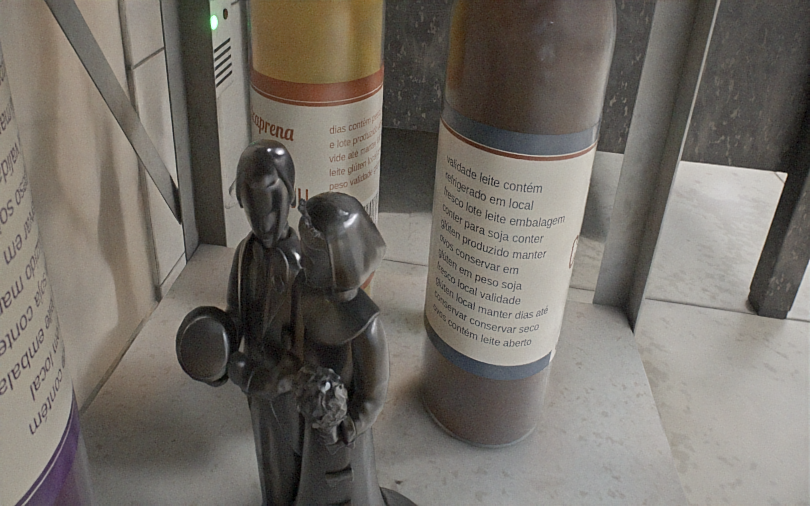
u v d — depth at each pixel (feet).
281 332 0.813
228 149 2.523
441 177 1.068
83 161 1.546
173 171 2.023
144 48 1.757
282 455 0.920
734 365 2.242
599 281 1.571
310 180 1.157
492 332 1.068
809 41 2.162
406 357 1.408
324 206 0.667
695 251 2.896
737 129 2.336
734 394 2.118
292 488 0.946
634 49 2.306
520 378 1.109
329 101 1.098
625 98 2.384
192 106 1.627
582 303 1.590
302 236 0.675
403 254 2.822
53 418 0.525
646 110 1.378
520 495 1.107
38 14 1.325
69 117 1.471
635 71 2.336
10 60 1.252
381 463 1.161
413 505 1.053
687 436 1.960
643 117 1.386
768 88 2.254
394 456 1.176
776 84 2.243
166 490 1.098
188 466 1.143
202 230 1.781
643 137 1.403
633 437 1.223
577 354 1.426
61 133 1.445
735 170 3.671
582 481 1.134
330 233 0.657
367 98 1.142
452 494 1.107
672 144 1.354
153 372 1.346
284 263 0.791
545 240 0.992
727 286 2.661
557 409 1.283
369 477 0.853
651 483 1.132
